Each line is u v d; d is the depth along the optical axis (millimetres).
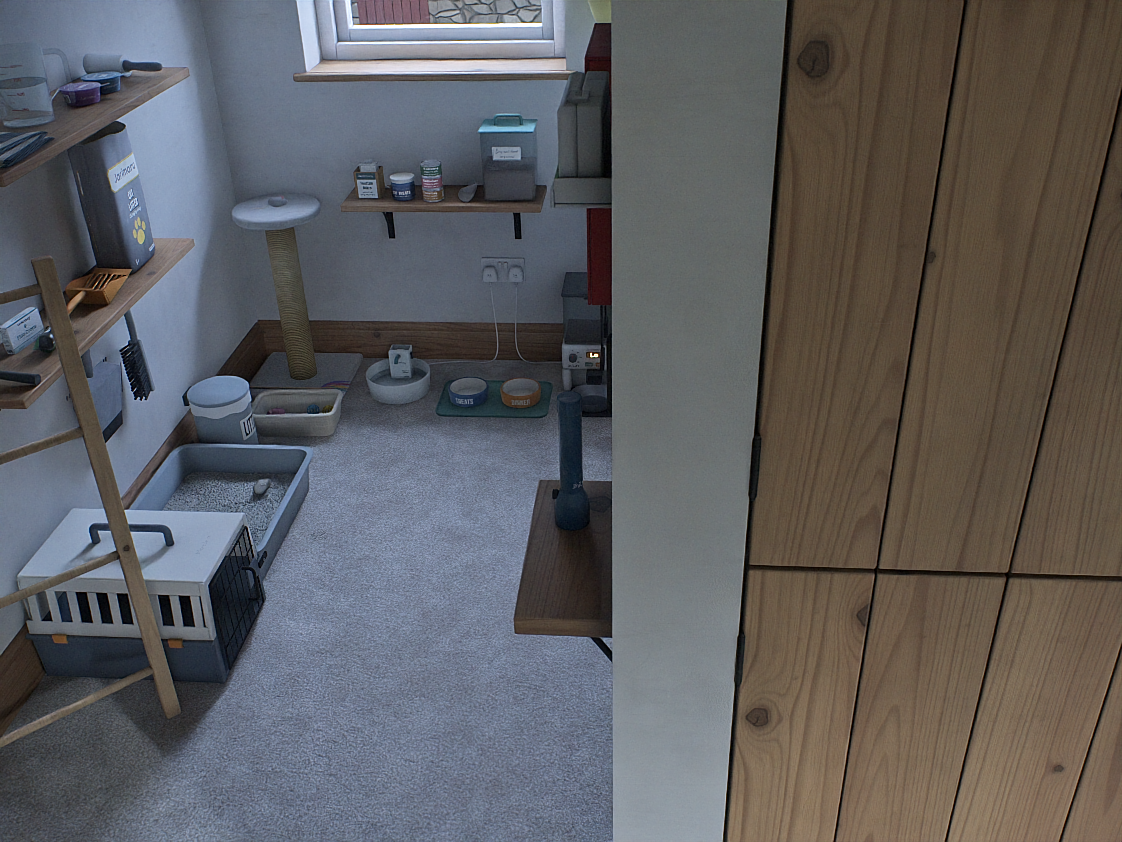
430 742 2220
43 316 2376
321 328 3713
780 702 882
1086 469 747
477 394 3404
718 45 623
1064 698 855
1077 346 701
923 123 637
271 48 3255
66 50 2492
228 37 3249
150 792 2126
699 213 676
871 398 733
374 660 2436
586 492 1195
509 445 3225
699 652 861
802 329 711
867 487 770
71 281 2434
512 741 2217
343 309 3685
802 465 765
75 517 2461
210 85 3297
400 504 2970
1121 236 662
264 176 3465
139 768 2180
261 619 2567
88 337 2277
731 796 944
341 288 3645
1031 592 805
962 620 823
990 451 746
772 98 636
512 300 3615
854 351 716
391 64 3348
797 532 794
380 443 3254
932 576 805
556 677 2374
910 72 623
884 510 779
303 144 3400
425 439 3267
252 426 3144
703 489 781
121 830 2049
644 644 861
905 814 937
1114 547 778
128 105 2324
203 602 2261
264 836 2029
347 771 2159
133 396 2848
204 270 3281
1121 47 607
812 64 625
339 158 3413
